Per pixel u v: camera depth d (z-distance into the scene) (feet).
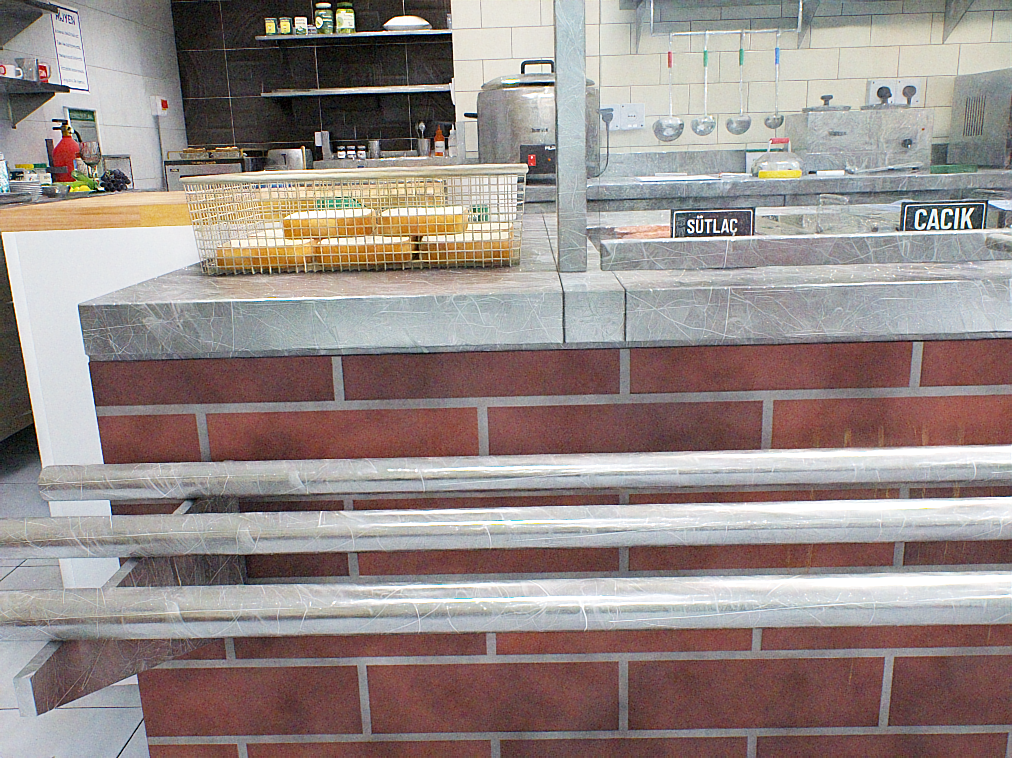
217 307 2.126
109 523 1.667
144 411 2.198
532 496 2.237
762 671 2.354
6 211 4.918
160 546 1.654
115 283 5.063
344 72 19.118
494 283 2.246
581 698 2.385
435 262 2.563
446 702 2.396
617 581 1.374
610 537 1.633
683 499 2.232
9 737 5.219
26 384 9.660
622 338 2.128
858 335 2.117
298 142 19.519
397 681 2.382
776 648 2.335
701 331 2.120
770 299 2.097
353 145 19.508
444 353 2.149
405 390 2.171
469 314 2.120
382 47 18.966
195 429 2.207
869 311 2.100
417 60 19.031
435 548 1.653
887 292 2.088
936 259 2.088
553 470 1.918
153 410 2.197
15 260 4.989
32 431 11.204
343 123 19.392
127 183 12.270
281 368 2.163
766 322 2.111
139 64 17.208
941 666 2.340
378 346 2.144
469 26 9.683
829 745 2.409
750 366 2.140
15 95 12.726
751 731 2.402
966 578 1.351
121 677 1.596
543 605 1.349
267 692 2.398
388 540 1.642
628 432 2.189
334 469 1.936
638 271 2.382
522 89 8.255
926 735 2.395
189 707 2.415
